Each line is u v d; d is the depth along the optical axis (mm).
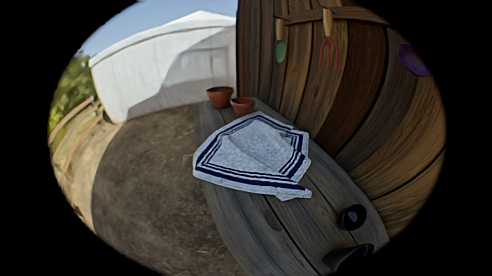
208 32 1371
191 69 1927
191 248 373
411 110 84
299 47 343
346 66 226
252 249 131
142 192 771
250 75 903
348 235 106
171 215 641
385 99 159
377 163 206
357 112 263
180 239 437
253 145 433
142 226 426
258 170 323
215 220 205
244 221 207
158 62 1512
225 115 630
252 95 1006
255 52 677
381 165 197
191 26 1102
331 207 219
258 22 426
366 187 239
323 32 200
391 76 108
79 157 762
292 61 428
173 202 764
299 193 258
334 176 305
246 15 475
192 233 524
